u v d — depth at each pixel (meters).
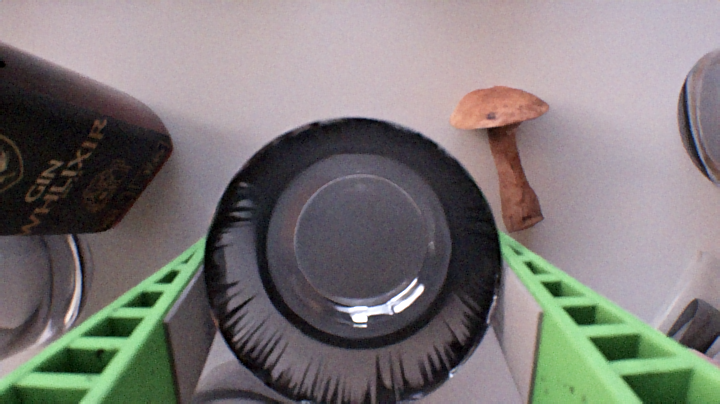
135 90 0.226
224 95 0.225
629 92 0.218
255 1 0.225
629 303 0.216
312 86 0.223
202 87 0.225
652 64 0.218
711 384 0.072
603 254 0.217
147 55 0.226
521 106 0.188
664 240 0.216
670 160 0.217
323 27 0.223
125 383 0.080
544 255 0.218
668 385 0.076
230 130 0.224
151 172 0.212
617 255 0.217
